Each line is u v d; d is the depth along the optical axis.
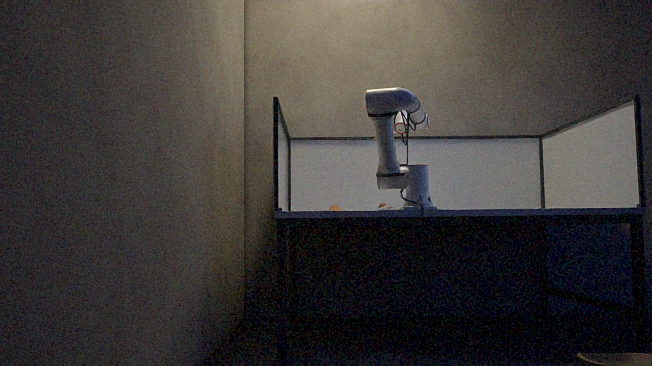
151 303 1.964
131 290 1.765
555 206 3.989
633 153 2.995
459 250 4.210
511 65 4.319
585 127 3.530
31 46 1.177
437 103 4.295
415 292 4.186
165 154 2.157
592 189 3.447
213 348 3.026
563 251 4.211
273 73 4.310
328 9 4.349
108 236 1.583
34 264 1.180
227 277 3.478
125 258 1.715
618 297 4.186
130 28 1.782
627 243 4.217
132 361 1.766
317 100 4.295
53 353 1.257
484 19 4.346
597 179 3.384
